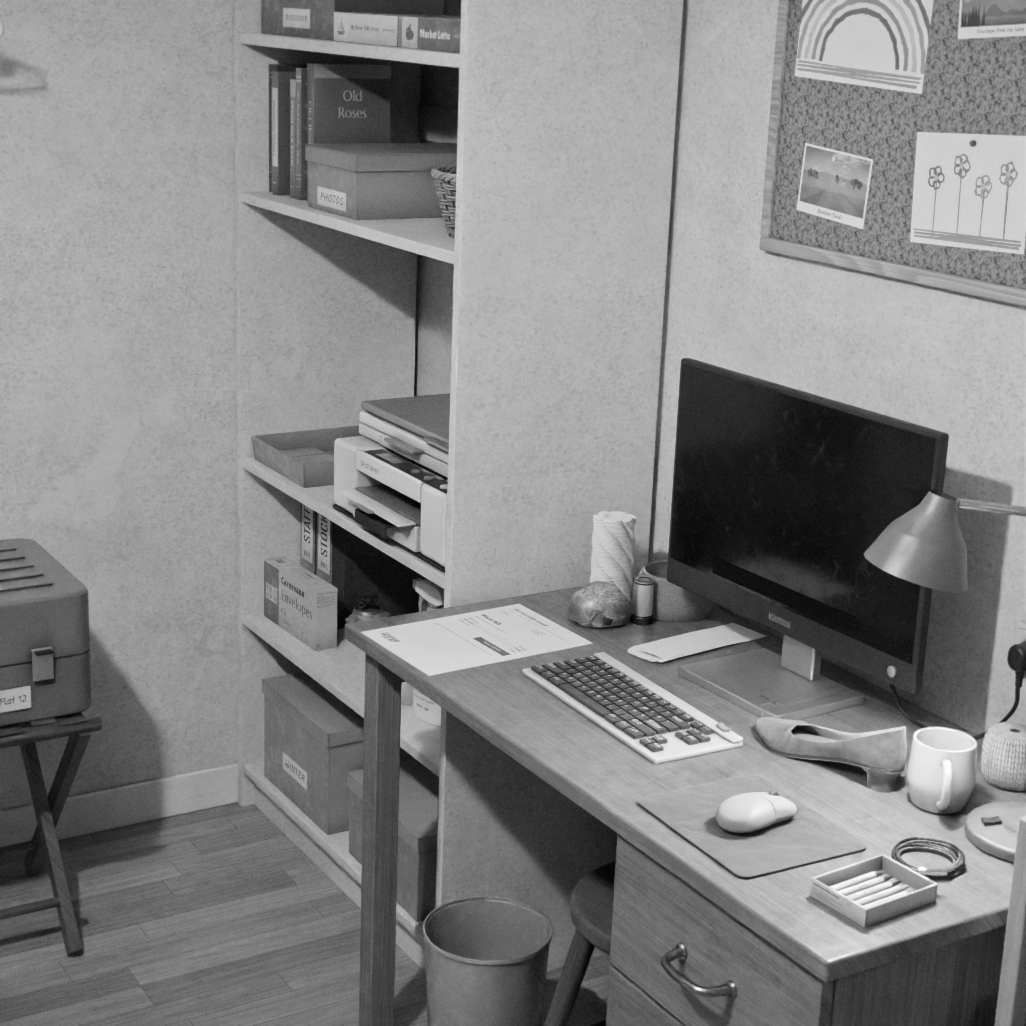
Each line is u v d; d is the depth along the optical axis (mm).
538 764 2354
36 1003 3105
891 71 2500
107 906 3435
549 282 2882
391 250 3708
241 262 3542
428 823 3223
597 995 3195
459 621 2854
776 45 2693
